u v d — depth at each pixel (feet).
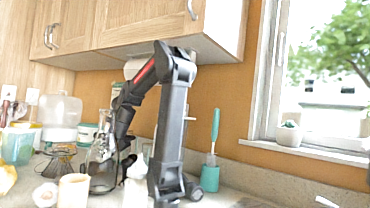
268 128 2.673
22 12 4.266
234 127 2.603
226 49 2.169
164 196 1.478
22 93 4.373
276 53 2.699
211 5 1.831
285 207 2.095
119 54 2.935
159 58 1.609
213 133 2.353
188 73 1.600
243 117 2.545
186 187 2.032
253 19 2.583
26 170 2.286
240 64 2.631
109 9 2.732
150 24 2.192
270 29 2.760
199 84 2.976
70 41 3.293
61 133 3.775
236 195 2.265
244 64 2.600
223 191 2.339
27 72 4.417
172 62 1.510
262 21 2.510
